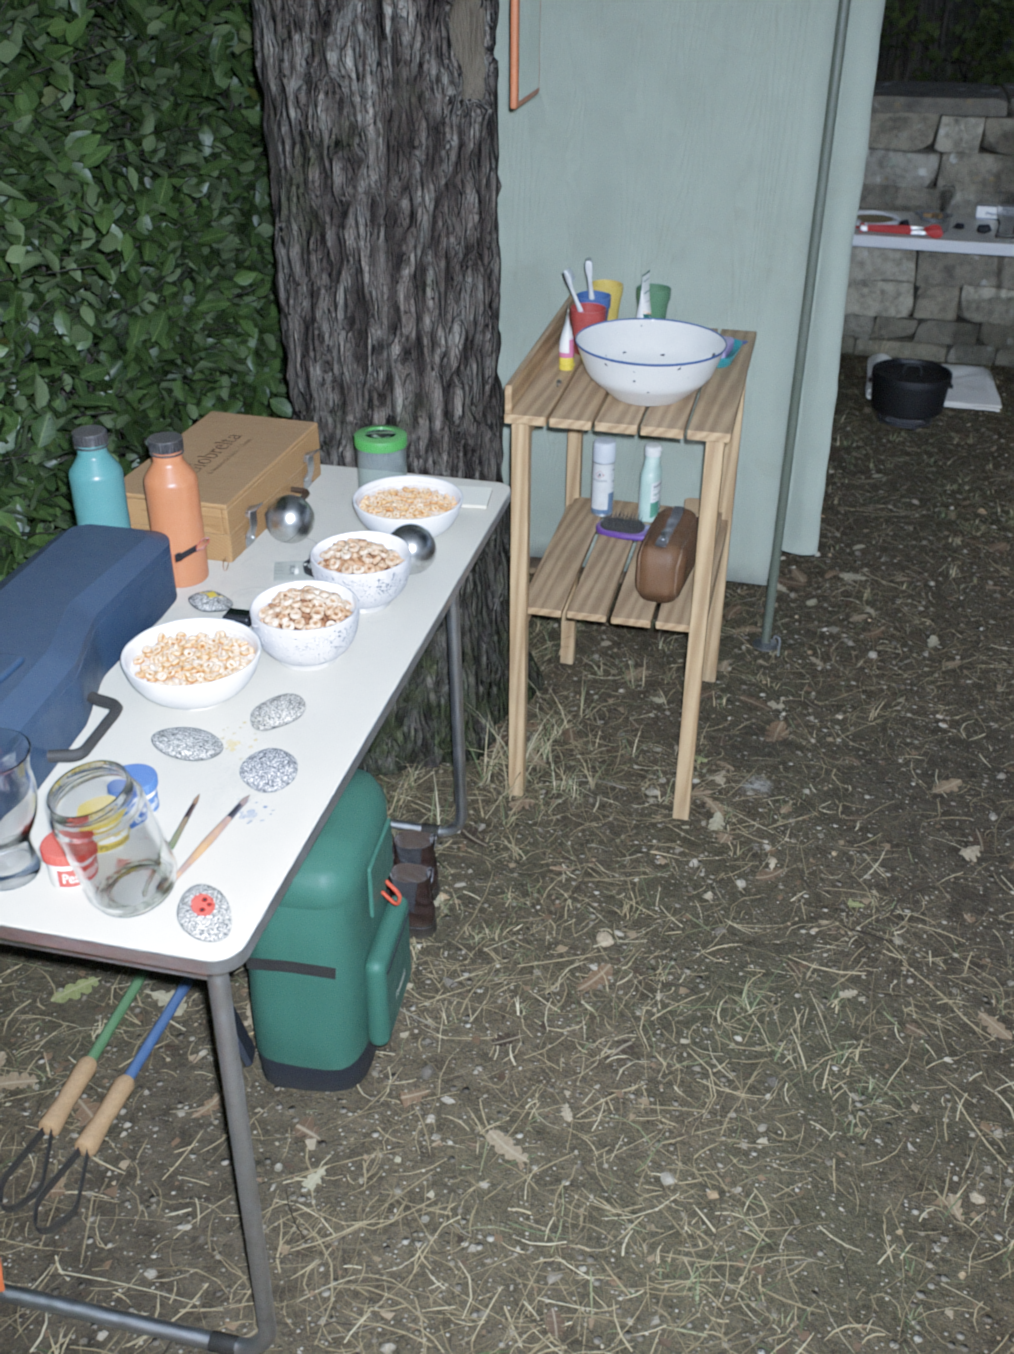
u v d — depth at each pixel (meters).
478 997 2.213
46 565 1.680
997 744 2.864
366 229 2.255
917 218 4.651
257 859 1.376
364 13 2.088
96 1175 1.906
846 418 4.525
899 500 3.959
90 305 2.690
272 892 1.333
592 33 2.617
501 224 2.839
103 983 2.229
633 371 2.210
